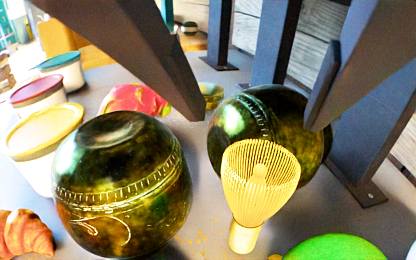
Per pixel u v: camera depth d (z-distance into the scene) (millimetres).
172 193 173
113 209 151
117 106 294
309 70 430
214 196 289
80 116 231
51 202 277
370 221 286
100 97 433
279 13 273
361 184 306
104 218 154
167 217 180
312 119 56
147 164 149
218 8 400
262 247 256
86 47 728
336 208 292
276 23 291
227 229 265
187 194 194
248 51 585
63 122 231
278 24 289
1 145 209
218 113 213
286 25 282
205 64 548
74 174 139
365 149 268
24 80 2741
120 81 479
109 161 139
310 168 218
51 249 222
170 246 251
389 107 208
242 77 503
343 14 279
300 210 286
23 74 2954
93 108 406
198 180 302
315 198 298
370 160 267
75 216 154
